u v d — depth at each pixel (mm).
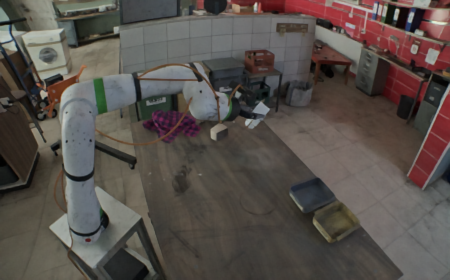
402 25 3248
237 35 2940
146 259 1602
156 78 828
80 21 6128
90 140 641
